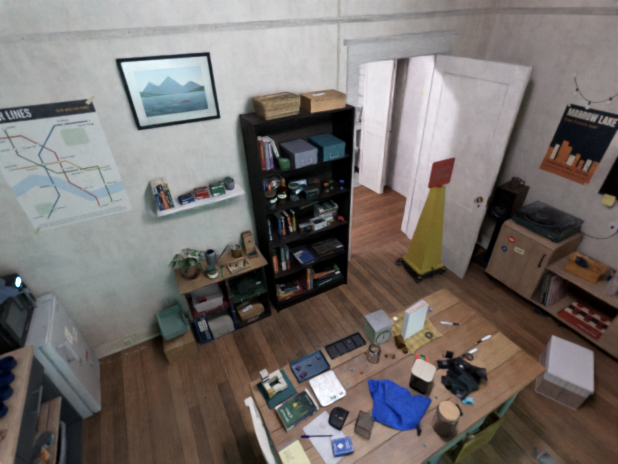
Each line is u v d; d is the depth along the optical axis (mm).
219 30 2079
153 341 2968
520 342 2850
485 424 2313
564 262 2905
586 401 2423
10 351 1878
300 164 2486
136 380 2661
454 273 3566
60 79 1840
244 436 2293
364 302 3279
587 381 2283
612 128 2574
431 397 1736
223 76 2231
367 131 4831
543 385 2426
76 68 1849
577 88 2678
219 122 2369
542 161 3096
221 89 2266
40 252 2230
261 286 3004
